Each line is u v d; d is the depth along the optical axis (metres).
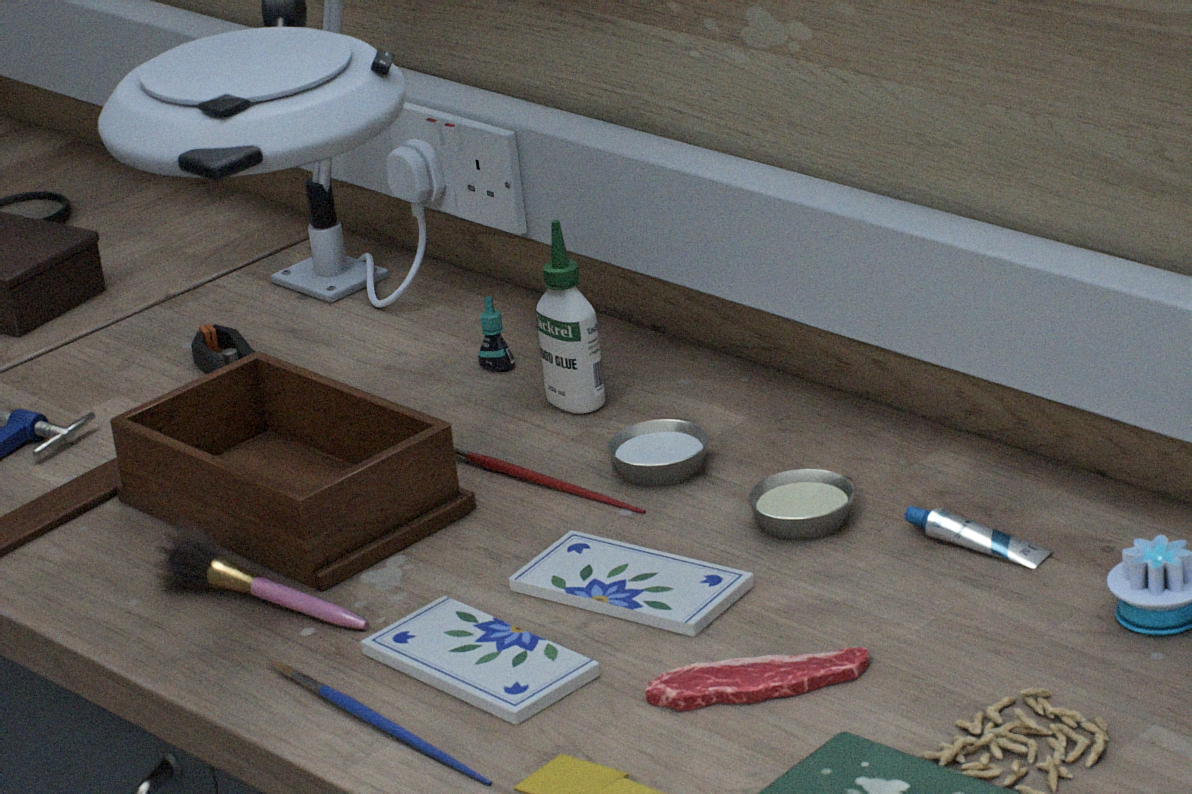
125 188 2.871
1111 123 2.051
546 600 2.089
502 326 2.505
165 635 2.098
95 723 2.200
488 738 1.937
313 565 2.129
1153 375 2.049
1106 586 2.032
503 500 2.228
